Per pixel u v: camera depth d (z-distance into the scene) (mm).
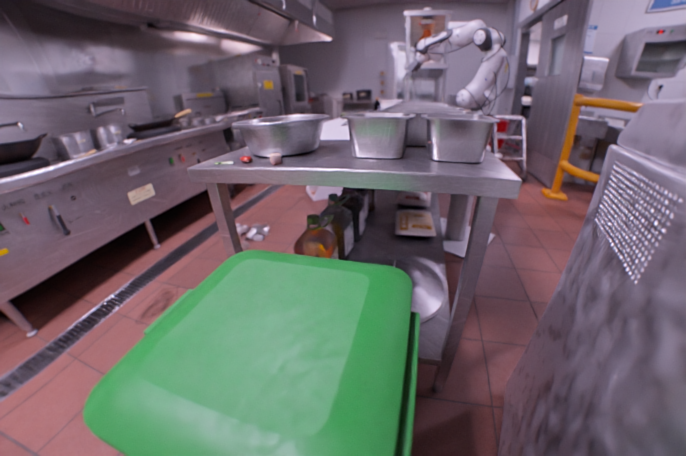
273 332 347
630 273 311
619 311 316
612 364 297
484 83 1272
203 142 2139
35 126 1491
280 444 225
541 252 1643
